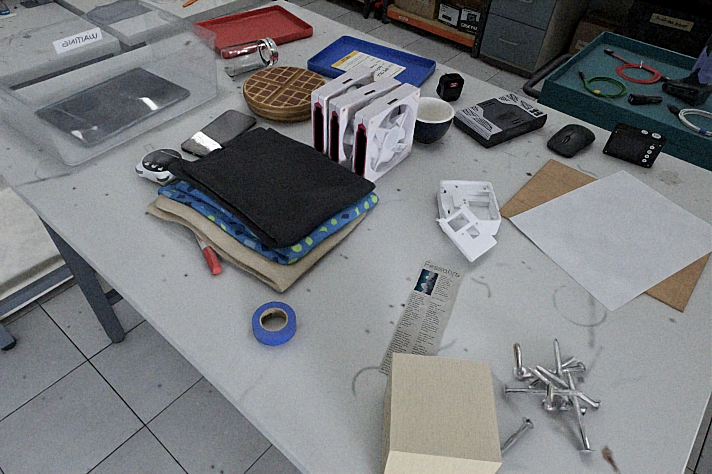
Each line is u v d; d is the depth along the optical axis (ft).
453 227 2.534
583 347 2.121
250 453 4.273
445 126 3.002
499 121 3.173
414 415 1.533
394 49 3.923
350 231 2.554
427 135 3.026
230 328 2.107
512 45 9.073
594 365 2.061
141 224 2.521
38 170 2.784
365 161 2.661
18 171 2.770
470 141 3.185
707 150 3.274
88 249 2.386
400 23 10.916
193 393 4.634
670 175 3.020
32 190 2.665
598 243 2.554
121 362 4.827
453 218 2.498
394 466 1.541
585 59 4.223
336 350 2.054
